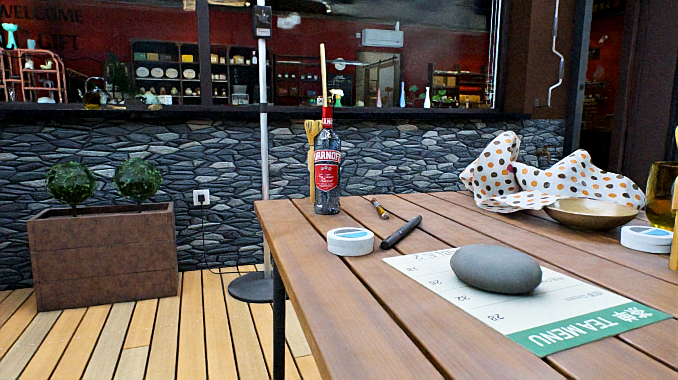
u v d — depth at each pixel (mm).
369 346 262
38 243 1834
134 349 1587
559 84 2882
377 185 2695
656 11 3475
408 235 510
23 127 2043
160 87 7198
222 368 1469
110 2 6780
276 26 7655
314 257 428
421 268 395
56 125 2085
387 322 293
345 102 8283
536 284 328
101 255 1922
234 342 1640
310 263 411
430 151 2779
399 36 8233
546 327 284
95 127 2140
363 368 239
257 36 1922
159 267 2011
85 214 2084
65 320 1811
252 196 2451
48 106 2239
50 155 2097
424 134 2745
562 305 318
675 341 269
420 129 2730
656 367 241
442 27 8658
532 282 325
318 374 1436
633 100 3693
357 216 607
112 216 1911
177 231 2348
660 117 3487
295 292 343
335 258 426
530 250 454
